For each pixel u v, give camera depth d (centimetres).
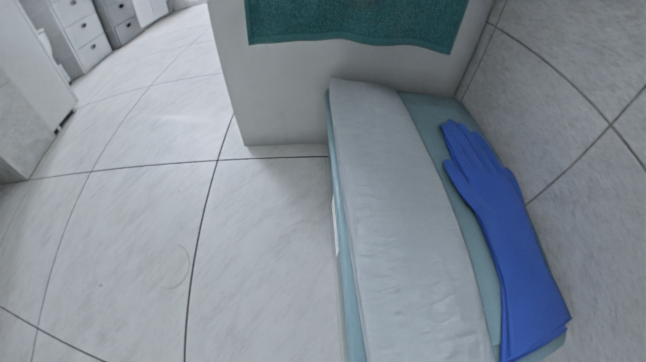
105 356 21.3
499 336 14.7
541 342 13.4
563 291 16.8
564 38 13.8
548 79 18.3
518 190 24.3
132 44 113.3
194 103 60.1
